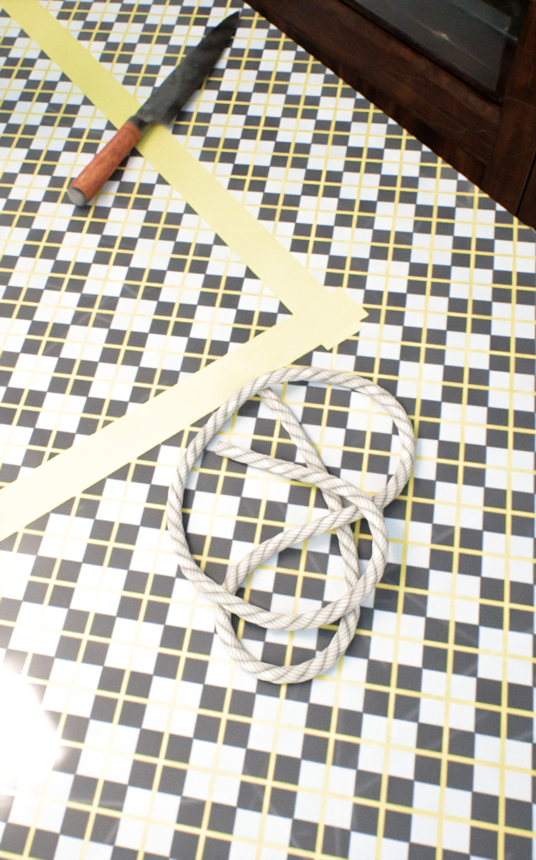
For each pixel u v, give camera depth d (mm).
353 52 985
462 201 731
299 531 566
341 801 496
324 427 627
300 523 588
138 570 580
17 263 737
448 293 681
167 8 910
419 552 570
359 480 602
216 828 494
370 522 556
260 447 622
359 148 775
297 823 491
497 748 503
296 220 736
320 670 527
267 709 526
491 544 569
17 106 846
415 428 620
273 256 716
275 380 629
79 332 692
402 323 669
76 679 545
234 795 502
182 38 881
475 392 631
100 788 510
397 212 731
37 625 566
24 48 895
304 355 661
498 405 624
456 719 514
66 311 704
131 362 672
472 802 490
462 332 660
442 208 729
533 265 688
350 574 555
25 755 524
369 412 630
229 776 508
